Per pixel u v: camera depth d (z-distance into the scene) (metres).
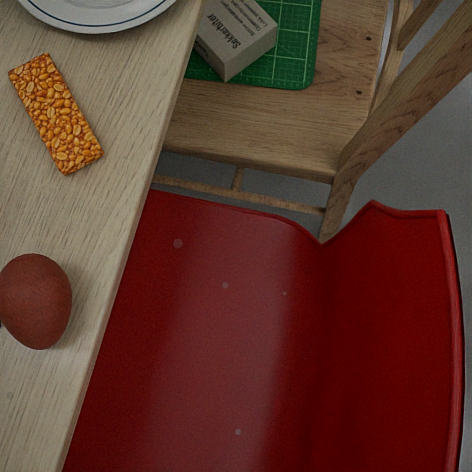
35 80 0.493
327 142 0.802
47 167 0.488
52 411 0.435
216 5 0.794
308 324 0.710
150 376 0.723
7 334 0.450
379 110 0.633
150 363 0.728
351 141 0.739
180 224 0.757
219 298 0.746
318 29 0.847
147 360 0.728
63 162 0.474
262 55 0.835
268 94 0.822
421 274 0.450
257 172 1.272
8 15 0.527
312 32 0.846
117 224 0.474
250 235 0.753
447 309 0.408
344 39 0.846
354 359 0.594
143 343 0.733
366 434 0.514
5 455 0.426
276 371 0.717
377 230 0.553
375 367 0.528
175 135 0.804
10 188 0.482
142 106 0.503
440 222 0.411
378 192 1.261
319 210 1.032
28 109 0.486
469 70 0.482
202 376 0.725
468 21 0.430
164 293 0.747
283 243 0.746
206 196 1.256
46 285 0.407
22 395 0.438
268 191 1.260
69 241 0.470
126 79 0.510
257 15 0.790
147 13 0.507
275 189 1.261
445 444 0.384
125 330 0.736
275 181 1.266
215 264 0.752
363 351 0.568
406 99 0.551
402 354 0.473
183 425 0.706
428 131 1.301
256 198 1.038
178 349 0.733
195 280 0.750
